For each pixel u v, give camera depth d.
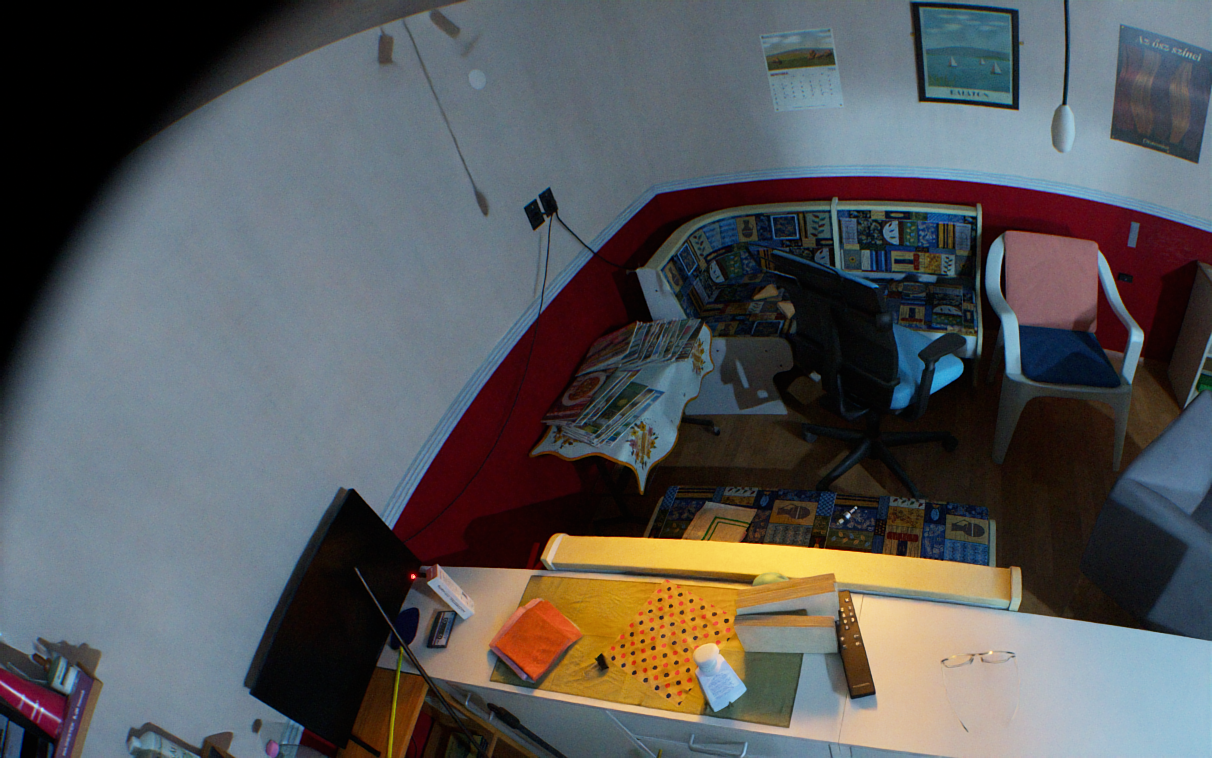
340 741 1.134
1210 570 1.243
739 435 2.558
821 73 1.538
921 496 2.197
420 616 1.347
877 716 1.083
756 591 1.087
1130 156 1.529
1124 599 1.606
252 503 0.872
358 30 0.472
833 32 1.336
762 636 1.101
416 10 0.559
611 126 1.680
